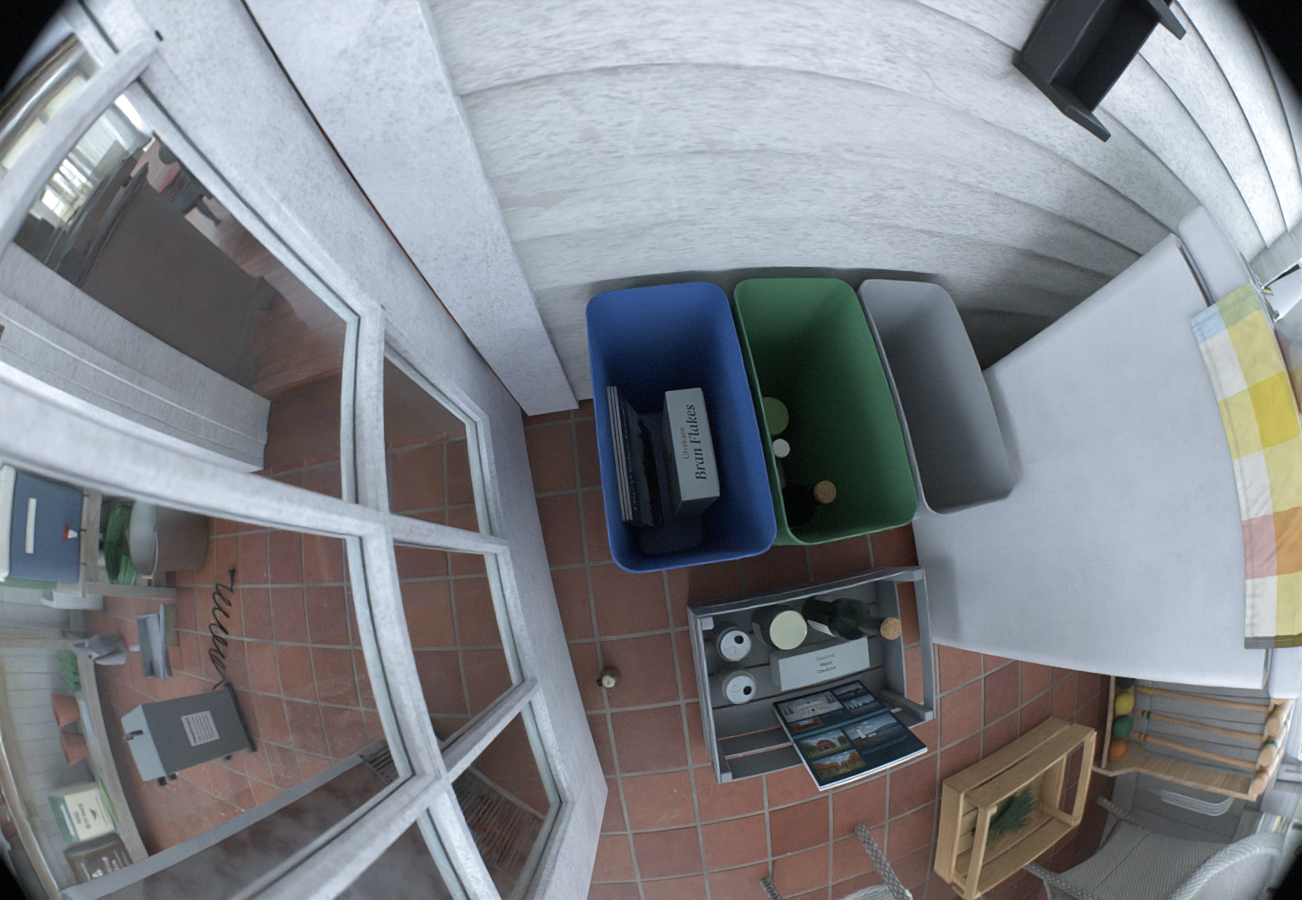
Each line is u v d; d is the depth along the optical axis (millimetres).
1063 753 555
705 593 848
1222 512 148
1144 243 336
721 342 574
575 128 297
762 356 742
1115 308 270
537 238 441
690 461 629
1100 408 328
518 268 459
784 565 859
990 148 288
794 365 764
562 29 197
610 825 731
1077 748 704
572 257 481
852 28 192
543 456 909
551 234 428
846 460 631
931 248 490
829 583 761
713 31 209
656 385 807
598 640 828
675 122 303
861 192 394
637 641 826
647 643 826
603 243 467
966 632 640
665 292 539
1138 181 223
